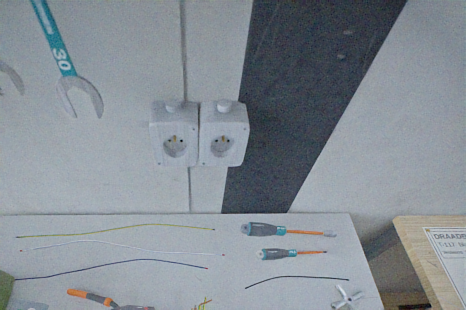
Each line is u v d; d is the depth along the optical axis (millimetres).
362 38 279
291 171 465
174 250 528
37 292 480
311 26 269
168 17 262
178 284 493
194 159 376
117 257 518
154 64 302
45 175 466
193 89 330
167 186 501
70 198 529
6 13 257
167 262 515
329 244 542
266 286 494
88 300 475
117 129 381
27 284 488
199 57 296
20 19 261
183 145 368
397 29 275
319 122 374
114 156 429
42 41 279
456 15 266
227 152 376
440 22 271
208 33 275
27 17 260
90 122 370
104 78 315
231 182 489
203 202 551
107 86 324
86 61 298
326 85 325
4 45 281
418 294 1166
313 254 529
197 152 364
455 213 612
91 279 495
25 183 485
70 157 429
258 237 547
